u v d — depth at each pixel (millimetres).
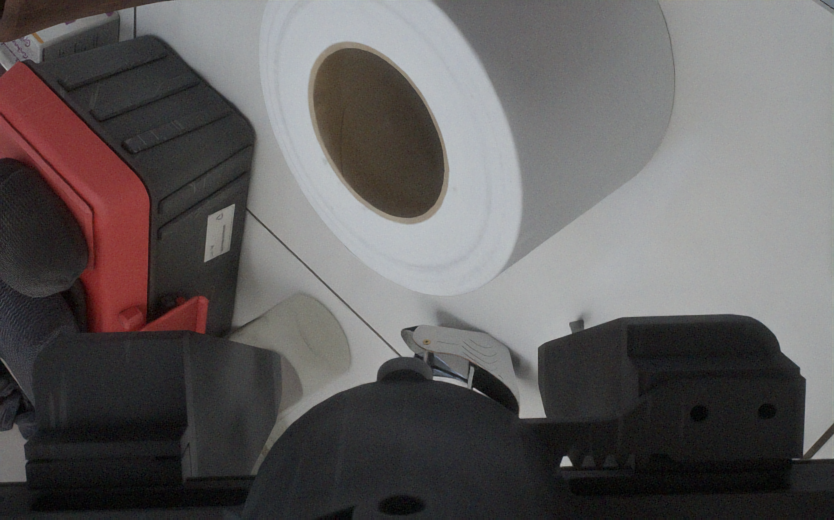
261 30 490
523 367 647
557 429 197
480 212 439
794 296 483
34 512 194
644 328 208
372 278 718
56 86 701
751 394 196
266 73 502
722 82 458
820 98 430
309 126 495
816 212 455
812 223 459
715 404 196
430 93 426
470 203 440
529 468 163
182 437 206
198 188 710
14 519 194
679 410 196
